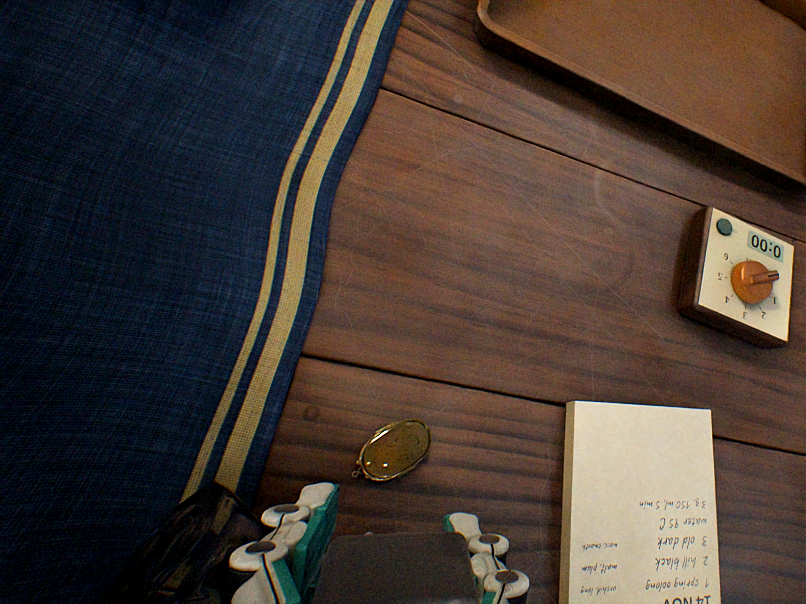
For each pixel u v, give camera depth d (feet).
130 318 1.028
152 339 1.031
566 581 1.171
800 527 1.489
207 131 1.180
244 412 1.054
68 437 0.951
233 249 1.131
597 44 1.696
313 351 1.138
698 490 1.348
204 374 1.047
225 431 1.032
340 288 1.196
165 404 1.010
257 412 1.062
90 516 0.935
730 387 1.534
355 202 1.265
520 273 1.377
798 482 1.530
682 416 1.392
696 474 1.359
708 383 1.508
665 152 1.703
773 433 1.546
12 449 0.929
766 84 1.972
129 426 0.982
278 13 1.324
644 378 1.432
